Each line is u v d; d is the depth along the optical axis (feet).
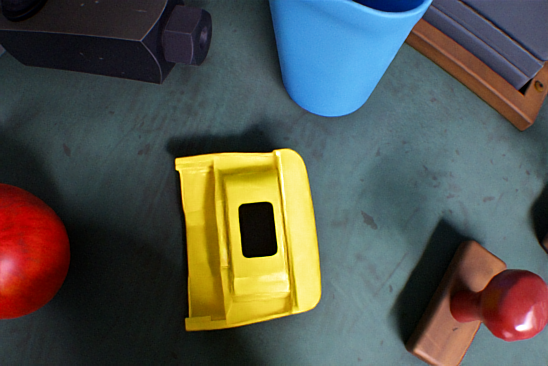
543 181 0.648
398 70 0.704
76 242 0.654
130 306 0.628
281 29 0.490
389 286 0.621
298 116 0.689
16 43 0.650
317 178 0.663
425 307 0.611
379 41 0.413
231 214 0.555
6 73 0.741
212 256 0.617
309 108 0.660
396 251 0.632
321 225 0.646
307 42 0.477
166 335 0.617
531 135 0.669
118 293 0.633
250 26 0.735
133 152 0.686
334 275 0.628
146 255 0.646
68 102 0.715
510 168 0.656
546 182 0.647
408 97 0.691
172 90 0.710
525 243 0.625
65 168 0.685
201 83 0.710
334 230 0.644
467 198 0.647
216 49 0.726
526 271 0.399
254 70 0.712
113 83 0.719
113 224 0.659
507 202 0.642
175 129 0.692
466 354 0.590
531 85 0.643
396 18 0.360
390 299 0.616
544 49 0.532
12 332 0.623
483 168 0.657
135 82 0.717
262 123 0.688
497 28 0.580
